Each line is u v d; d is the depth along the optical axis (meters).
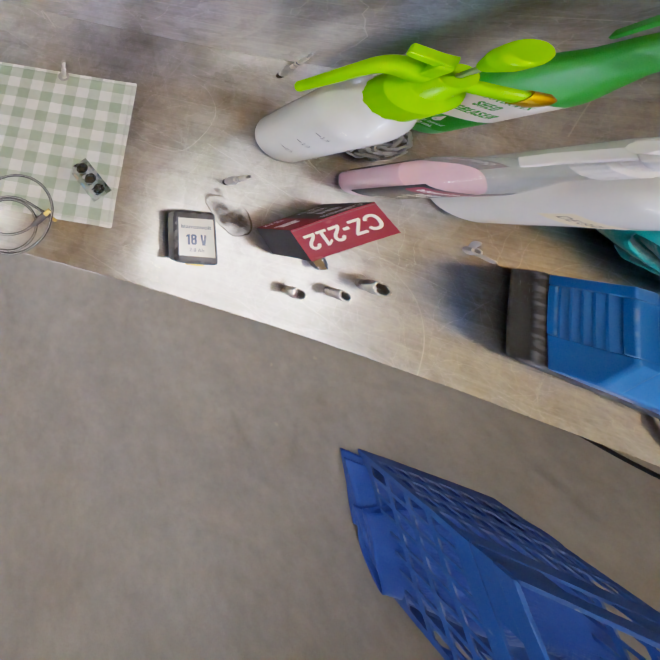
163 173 0.593
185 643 1.124
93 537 1.161
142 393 1.245
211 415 1.233
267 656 1.124
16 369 1.261
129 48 0.659
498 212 0.525
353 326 0.534
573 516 1.216
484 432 1.250
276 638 1.131
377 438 1.234
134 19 0.633
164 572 1.148
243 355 1.279
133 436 1.216
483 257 0.552
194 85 0.638
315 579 1.157
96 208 0.575
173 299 1.324
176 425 1.225
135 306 1.316
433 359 0.527
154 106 0.627
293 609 1.143
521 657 1.145
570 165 0.390
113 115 0.621
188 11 0.580
